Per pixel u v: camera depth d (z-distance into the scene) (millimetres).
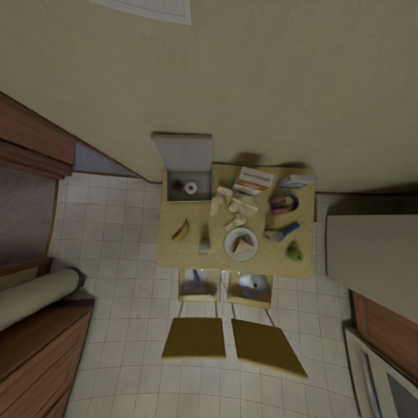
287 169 842
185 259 817
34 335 1180
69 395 1498
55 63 398
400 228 1042
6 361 1038
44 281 1304
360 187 1305
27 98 535
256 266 816
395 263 1058
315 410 1497
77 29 325
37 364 1097
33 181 1589
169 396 1497
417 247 982
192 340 796
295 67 342
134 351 1512
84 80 422
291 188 837
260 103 427
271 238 730
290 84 376
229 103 431
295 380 1504
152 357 1510
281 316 1527
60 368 1249
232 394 1497
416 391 1125
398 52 340
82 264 1550
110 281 1542
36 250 1557
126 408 1495
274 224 827
